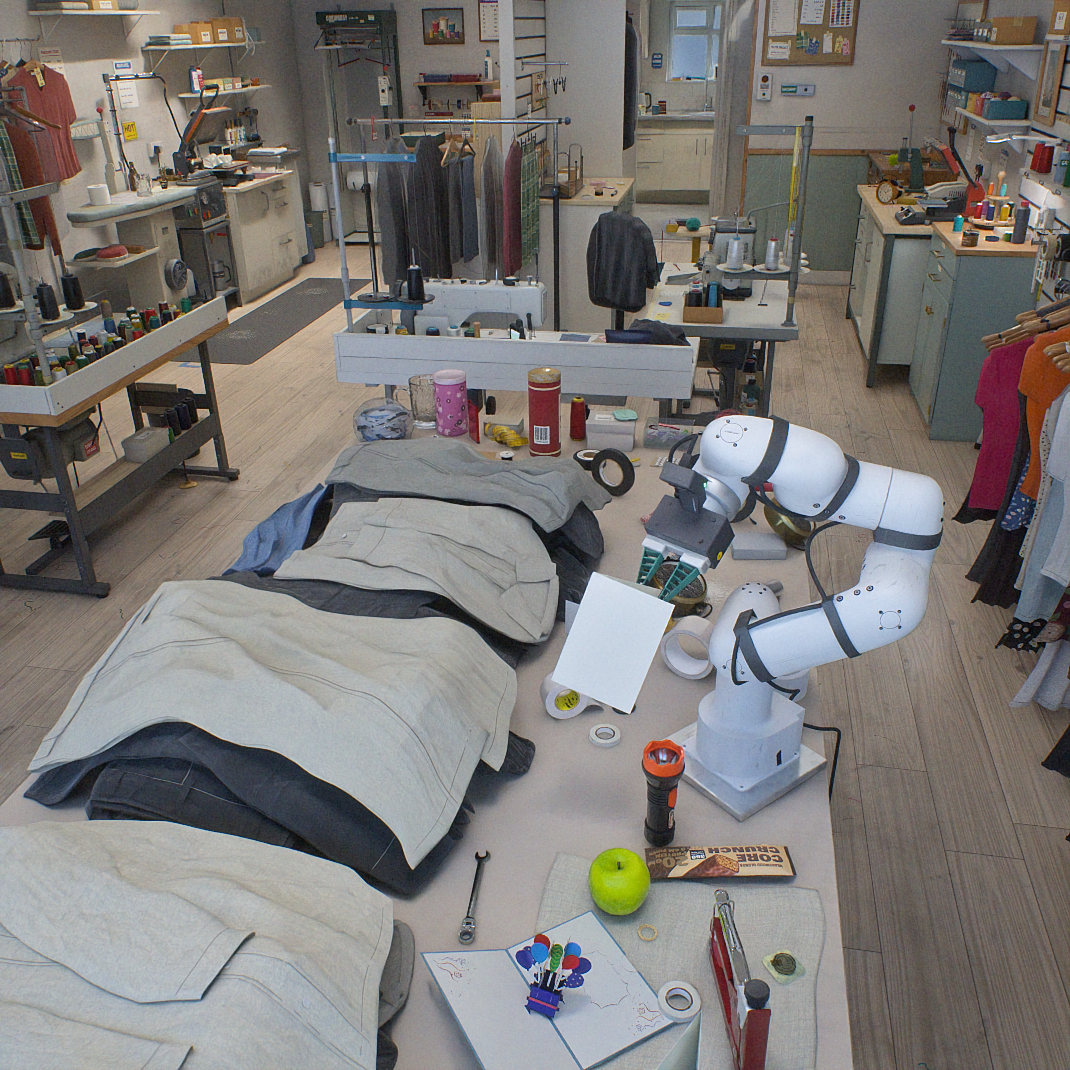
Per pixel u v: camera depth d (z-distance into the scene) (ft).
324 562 5.502
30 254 18.896
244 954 3.168
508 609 5.500
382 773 4.071
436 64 28.683
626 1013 3.575
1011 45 14.987
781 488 3.951
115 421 16.904
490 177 17.422
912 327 17.287
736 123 27.879
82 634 10.951
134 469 12.542
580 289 19.358
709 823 4.444
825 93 22.785
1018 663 10.172
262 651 4.741
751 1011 3.114
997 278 14.290
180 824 3.968
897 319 17.274
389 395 11.889
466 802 4.363
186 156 23.212
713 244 13.241
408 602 5.239
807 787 4.640
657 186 35.646
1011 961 6.961
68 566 12.349
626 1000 3.622
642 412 16.859
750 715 4.527
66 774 4.721
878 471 3.901
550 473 6.006
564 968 3.497
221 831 4.189
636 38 20.411
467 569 5.476
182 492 14.265
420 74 28.500
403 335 10.785
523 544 5.823
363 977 3.340
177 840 3.865
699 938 3.883
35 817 4.541
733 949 3.412
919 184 19.597
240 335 21.426
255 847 3.848
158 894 3.424
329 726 4.138
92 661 10.479
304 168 30.483
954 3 21.487
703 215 33.723
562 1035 3.502
